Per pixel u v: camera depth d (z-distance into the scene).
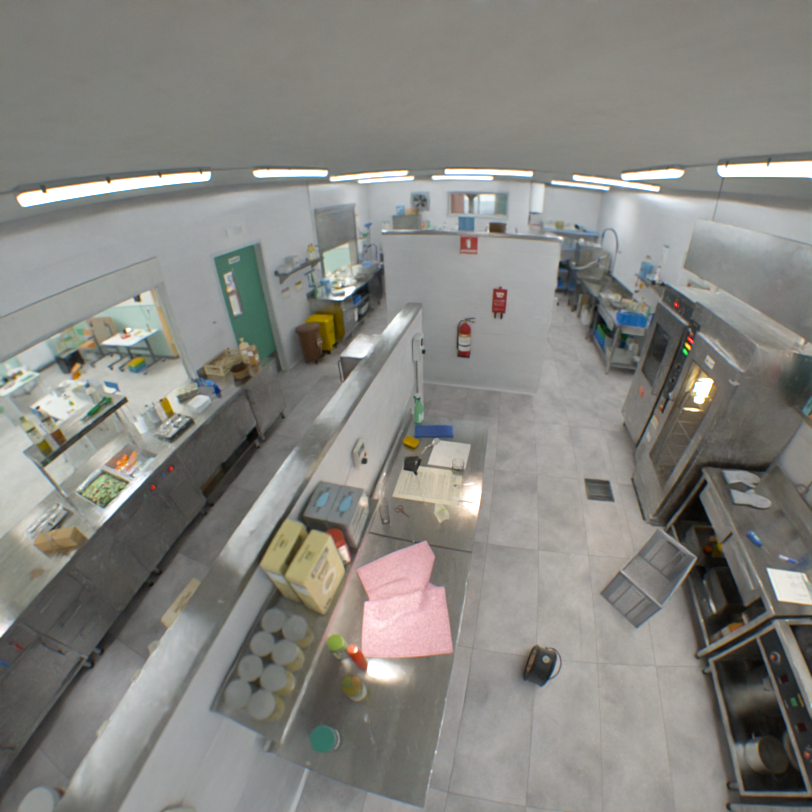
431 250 3.755
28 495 2.915
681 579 1.832
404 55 0.560
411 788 0.848
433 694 1.145
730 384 1.753
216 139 1.103
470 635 2.051
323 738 0.920
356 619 1.436
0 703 0.997
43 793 0.389
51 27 0.224
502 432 3.878
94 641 1.639
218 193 3.201
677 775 1.136
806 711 0.798
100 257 2.101
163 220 2.617
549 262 3.488
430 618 1.435
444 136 1.641
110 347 5.851
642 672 1.669
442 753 1.434
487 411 4.225
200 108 0.703
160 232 2.620
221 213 3.326
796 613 1.122
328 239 5.827
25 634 1.213
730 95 0.511
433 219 7.256
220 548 2.623
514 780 1.281
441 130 1.462
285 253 4.714
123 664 1.690
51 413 3.352
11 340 1.530
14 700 1.072
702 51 0.373
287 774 1.143
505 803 1.188
